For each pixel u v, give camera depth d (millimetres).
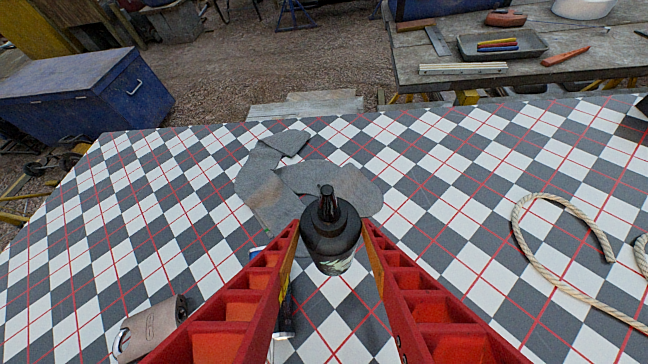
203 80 2485
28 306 390
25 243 470
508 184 390
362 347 292
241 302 82
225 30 3221
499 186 390
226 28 3258
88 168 579
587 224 336
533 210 359
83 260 426
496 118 477
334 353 293
